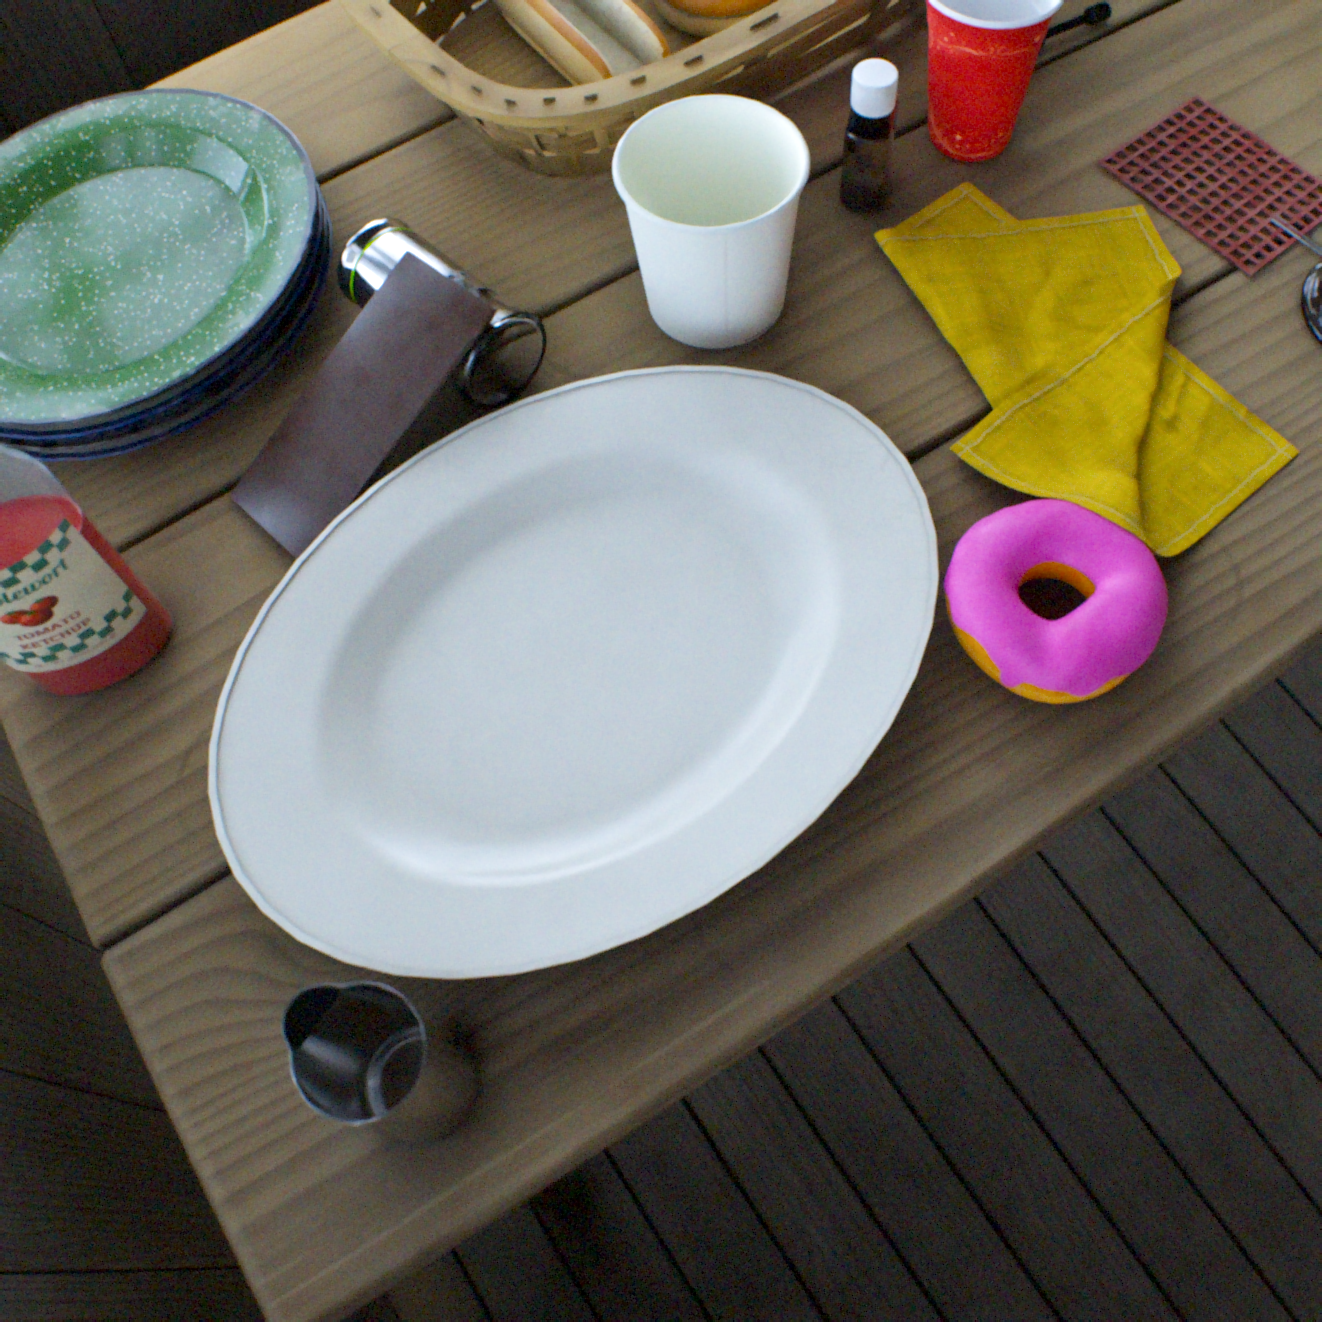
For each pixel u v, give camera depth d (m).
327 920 0.525
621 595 0.606
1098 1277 1.125
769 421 0.623
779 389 0.629
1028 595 0.603
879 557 0.588
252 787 0.553
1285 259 0.687
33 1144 0.677
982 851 0.551
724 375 0.634
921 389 0.659
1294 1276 1.113
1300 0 0.784
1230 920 1.261
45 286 0.682
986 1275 1.132
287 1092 0.521
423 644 0.601
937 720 0.578
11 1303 0.560
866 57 0.773
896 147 0.737
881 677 0.560
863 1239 1.153
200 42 1.260
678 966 0.536
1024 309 0.676
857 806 0.563
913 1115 1.200
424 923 0.524
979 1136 1.187
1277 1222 1.135
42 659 0.567
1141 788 1.327
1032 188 0.718
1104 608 0.557
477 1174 0.504
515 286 0.703
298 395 0.679
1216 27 0.775
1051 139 0.735
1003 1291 1.125
